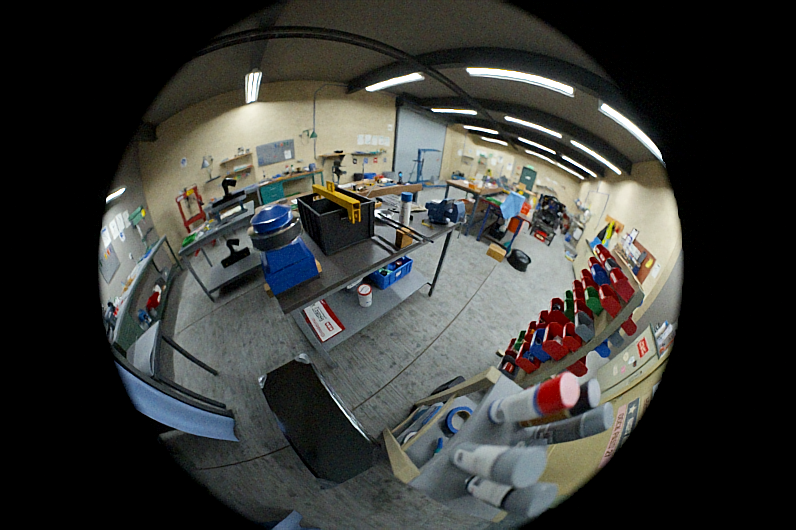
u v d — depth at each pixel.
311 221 0.775
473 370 1.163
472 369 1.171
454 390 0.455
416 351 1.315
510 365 0.930
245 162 2.281
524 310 1.663
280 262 0.466
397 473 0.147
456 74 1.619
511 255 2.393
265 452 0.439
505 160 5.199
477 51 0.677
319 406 0.660
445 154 6.705
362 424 0.822
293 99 2.053
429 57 1.153
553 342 0.512
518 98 1.614
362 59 1.362
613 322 0.221
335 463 0.407
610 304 0.241
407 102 3.482
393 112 3.885
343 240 0.807
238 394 0.733
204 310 1.220
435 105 3.486
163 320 0.774
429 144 5.602
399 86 2.761
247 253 1.800
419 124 4.684
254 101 1.479
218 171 1.887
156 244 0.805
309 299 0.599
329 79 2.070
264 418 0.671
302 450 0.425
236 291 1.561
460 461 0.137
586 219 3.099
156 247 0.774
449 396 0.493
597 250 0.419
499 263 2.390
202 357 0.808
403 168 5.543
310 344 1.270
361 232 0.862
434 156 6.203
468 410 0.416
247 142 2.033
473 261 2.366
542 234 3.407
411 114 4.212
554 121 1.503
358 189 1.526
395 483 0.449
